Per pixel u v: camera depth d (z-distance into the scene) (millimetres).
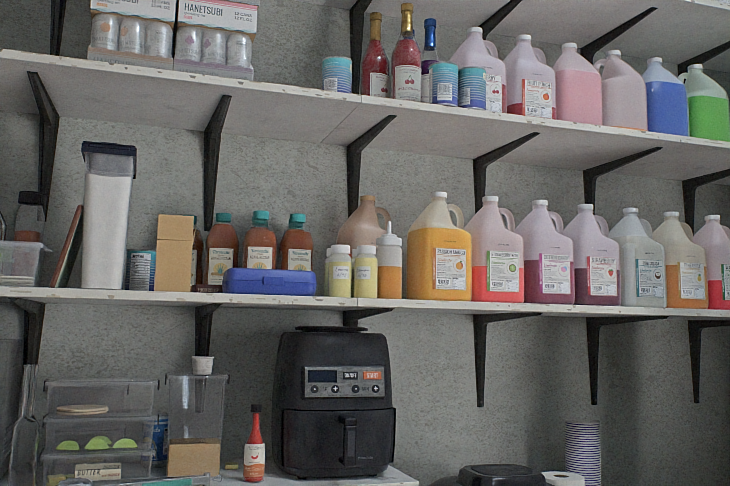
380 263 1693
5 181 1742
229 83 1550
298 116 1762
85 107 1721
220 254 1722
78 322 1757
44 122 1753
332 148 2024
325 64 1712
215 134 1851
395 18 2138
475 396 2077
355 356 1626
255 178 1943
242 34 1700
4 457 1501
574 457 1973
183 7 1653
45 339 1729
